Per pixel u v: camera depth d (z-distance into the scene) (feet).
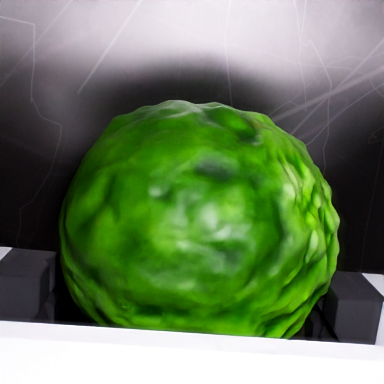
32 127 0.386
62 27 0.354
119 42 0.360
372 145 0.403
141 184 0.251
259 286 0.248
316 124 0.393
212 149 0.259
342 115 0.390
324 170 0.411
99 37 0.358
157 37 0.359
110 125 0.306
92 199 0.267
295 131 0.395
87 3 0.347
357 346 0.184
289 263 0.255
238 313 0.251
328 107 0.387
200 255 0.240
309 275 0.269
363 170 0.413
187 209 0.243
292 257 0.255
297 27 0.359
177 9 0.351
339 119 0.392
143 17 0.353
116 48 0.362
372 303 0.295
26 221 0.423
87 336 0.171
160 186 0.249
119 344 0.166
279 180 0.262
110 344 0.165
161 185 0.249
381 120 0.393
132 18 0.353
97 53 0.363
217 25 0.357
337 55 0.369
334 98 0.384
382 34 0.363
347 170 0.412
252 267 0.245
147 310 0.252
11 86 0.371
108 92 0.376
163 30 0.357
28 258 0.313
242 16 0.354
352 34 0.363
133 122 0.294
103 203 0.261
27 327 0.175
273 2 0.351
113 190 0.257
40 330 0.173
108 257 0.252
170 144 0.260
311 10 0.354
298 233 0.257
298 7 0.353
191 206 0.243
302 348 0.177
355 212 0.431
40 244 0.434
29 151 0.395
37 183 0.408
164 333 0.181
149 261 0.243
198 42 0.362
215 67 0.370
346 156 0.406
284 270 0.254
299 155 0.291
